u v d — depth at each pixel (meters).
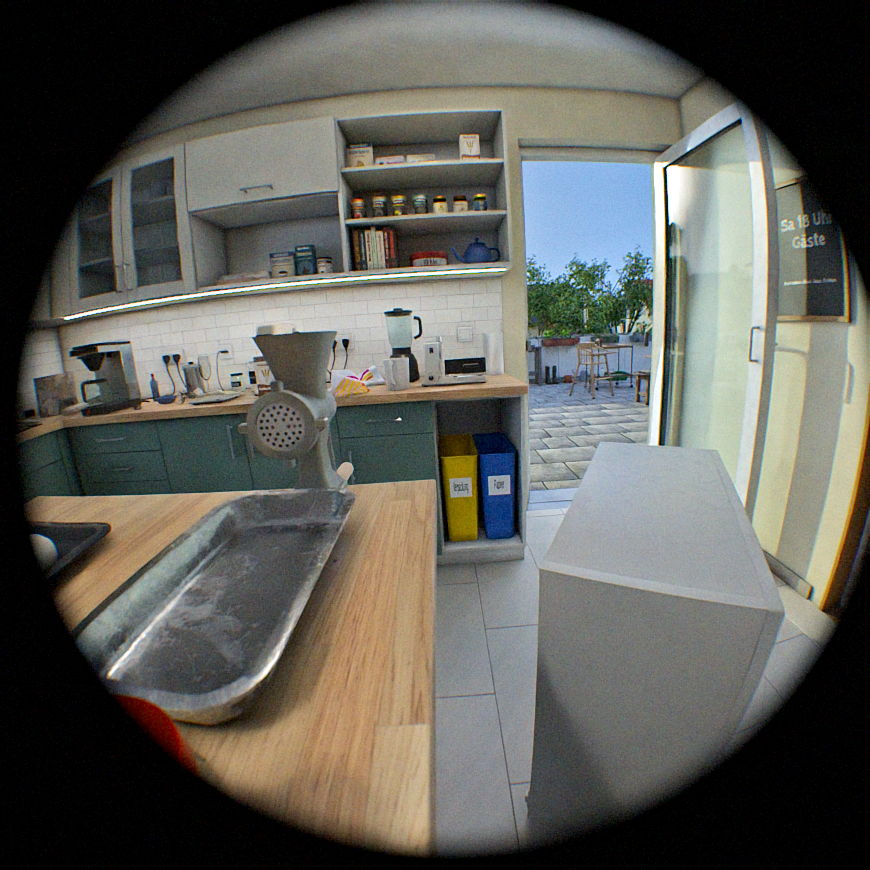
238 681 0.197
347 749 0.194
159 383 2.155
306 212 1.878
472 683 1.206
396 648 0.271
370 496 0.550
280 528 0.465
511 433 1.949
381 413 1.642
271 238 1.994
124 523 0.487
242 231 1.978
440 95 1.854
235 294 1.992
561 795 0.699
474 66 1.666
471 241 2.037
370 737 0.201
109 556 0.399
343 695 0.231
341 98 1.838
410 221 1.770
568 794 0.689
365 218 1.719
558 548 0.647
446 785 0.876
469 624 1.484
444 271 1.816
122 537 0.446
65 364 2.097
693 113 1.773
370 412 1.640
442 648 1.368
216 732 0.198
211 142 1.571
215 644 0.273
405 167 1.679
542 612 0.612
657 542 0.638
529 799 0.748
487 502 1.833
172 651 0.262
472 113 1.629
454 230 1.980
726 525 0.665
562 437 4.030
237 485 1.698
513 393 1.609
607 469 0.994
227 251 1.999
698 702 0.516
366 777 0.177
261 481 1.697
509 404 1.952
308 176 1.635
